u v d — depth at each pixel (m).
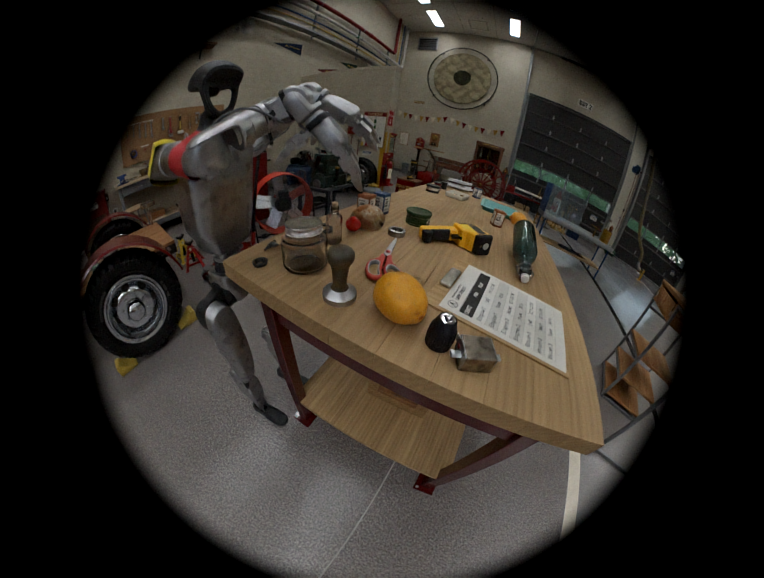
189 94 1.800
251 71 2.446
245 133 0.244
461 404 0.269
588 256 4.301
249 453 0.737
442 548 0.507
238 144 0.256
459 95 5.964
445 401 0.280
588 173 5.063
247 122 0.237
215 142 0.217
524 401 0.252
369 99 3.228
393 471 0.801
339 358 0.473
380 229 0.649
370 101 3.244
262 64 2.515
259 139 0.459
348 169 0.369
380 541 0.534
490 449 0.405
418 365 0.291
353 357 0.328
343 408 0.823
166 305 0.991
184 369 0.957
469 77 5.398
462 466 0.492
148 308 0.871
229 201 0.432
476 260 0.581
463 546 0.505
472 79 5.398
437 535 0.559
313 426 0.924
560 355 0.322
